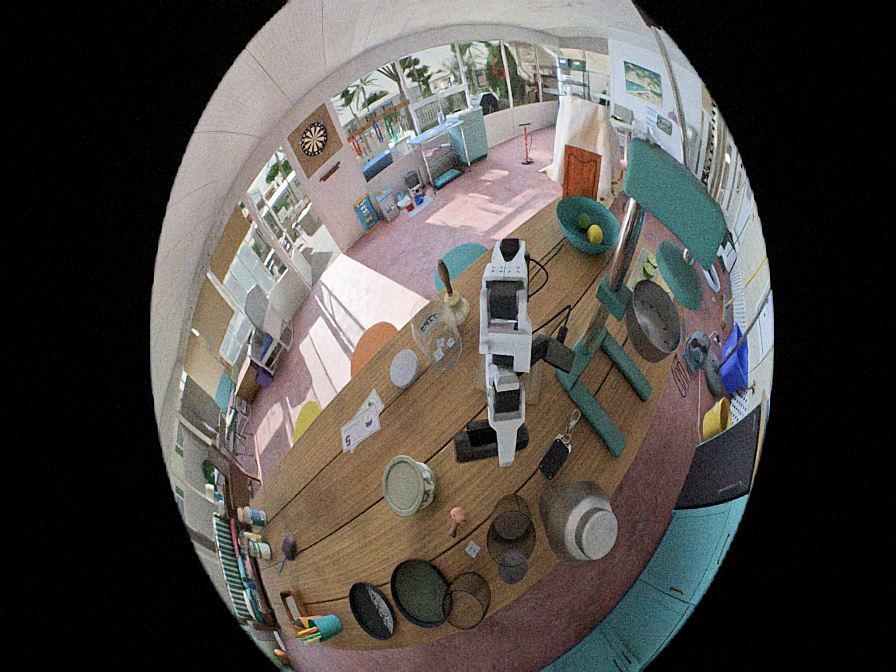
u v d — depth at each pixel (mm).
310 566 310
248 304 1865
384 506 382
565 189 639
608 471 294
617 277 220
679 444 719
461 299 534
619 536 693
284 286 2527
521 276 203
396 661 521
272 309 2160
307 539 355
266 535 355
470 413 435
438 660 544
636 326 193
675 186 75
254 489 1463
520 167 2755
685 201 70
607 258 506
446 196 2811
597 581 608
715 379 621
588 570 676
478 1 816
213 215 775
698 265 1123
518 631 602
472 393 453
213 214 763
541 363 421
